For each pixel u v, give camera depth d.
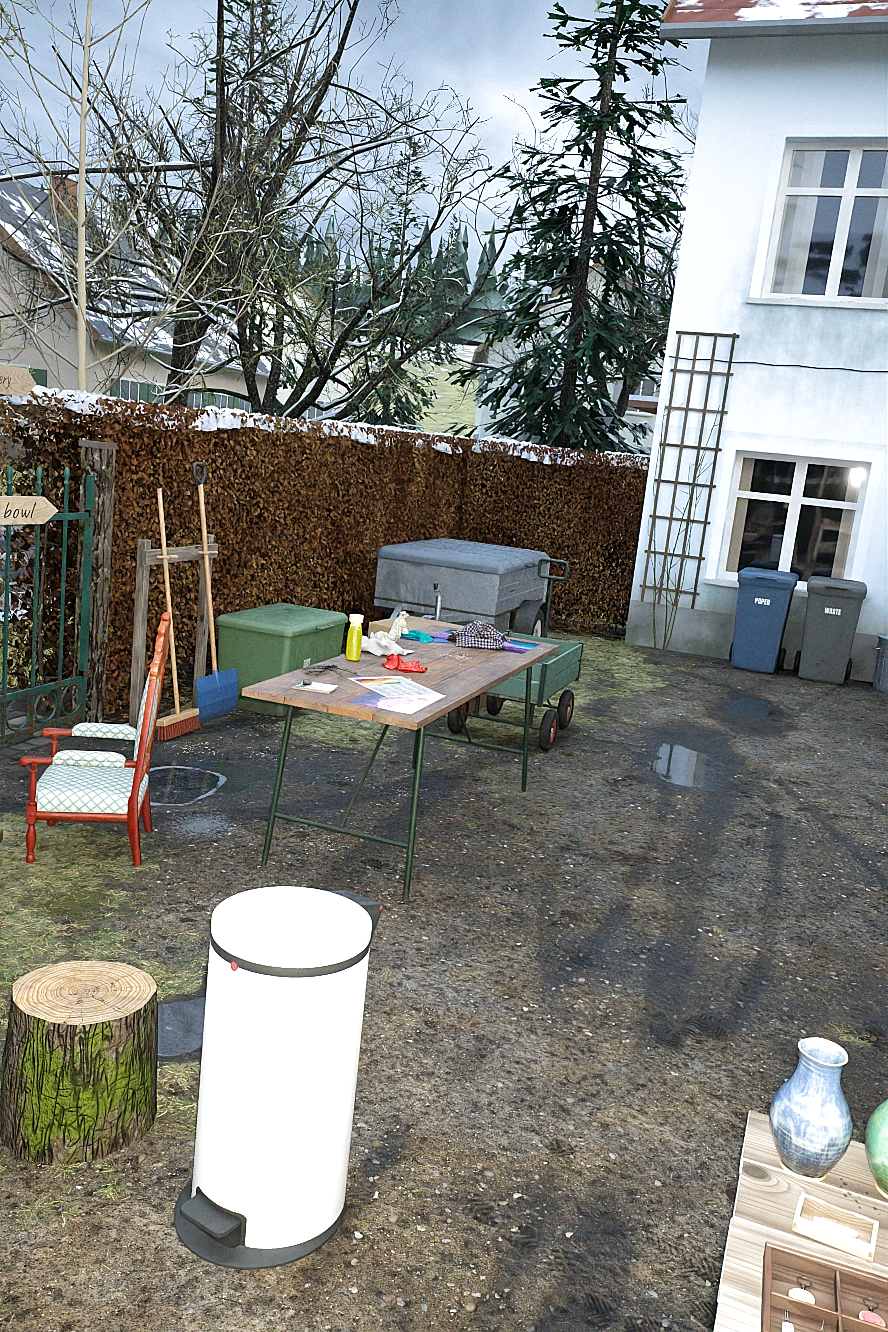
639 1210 2.671
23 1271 2.300
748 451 10.204
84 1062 2.596
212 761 5.725
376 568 9.464
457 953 3.881
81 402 5.897
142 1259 2.361
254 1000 2.292
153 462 6.297
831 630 9.558
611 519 10.620
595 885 4.621
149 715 4.218
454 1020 3.435
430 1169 2.735
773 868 5.044
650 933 4.214
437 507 10.648
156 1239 2.419
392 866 4.575
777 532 10.246
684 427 10.193
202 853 4.522
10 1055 2.655
